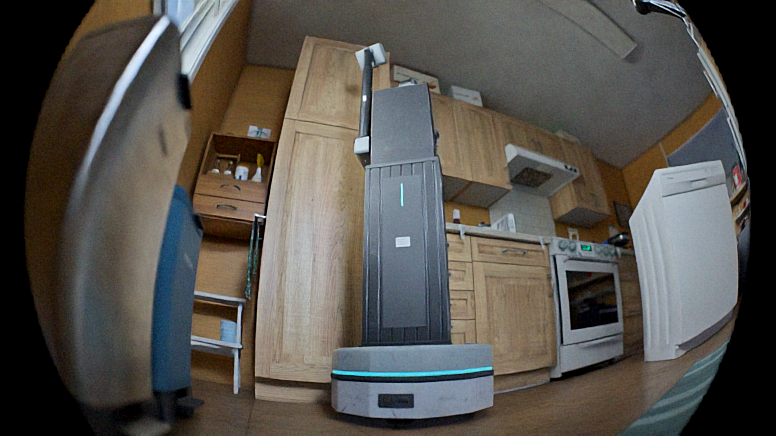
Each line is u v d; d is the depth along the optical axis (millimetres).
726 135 2560
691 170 1089
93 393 175
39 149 184
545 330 1844
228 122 2328
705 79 1910
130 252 348
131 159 319
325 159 1780
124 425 220
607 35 2015
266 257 1492
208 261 1937
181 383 588
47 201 185
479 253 1884
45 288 156
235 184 1850
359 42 2476
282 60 2601
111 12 385
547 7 1989
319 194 1696
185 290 679
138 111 308
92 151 235
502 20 2194
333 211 1687
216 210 1758
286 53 2533
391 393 884
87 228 226
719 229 935
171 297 564
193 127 1554
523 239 1982
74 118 225
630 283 2309
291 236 1570
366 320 1107
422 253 1148
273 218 1570
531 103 3051
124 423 228
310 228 1615
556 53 2417
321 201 1685
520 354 1727
